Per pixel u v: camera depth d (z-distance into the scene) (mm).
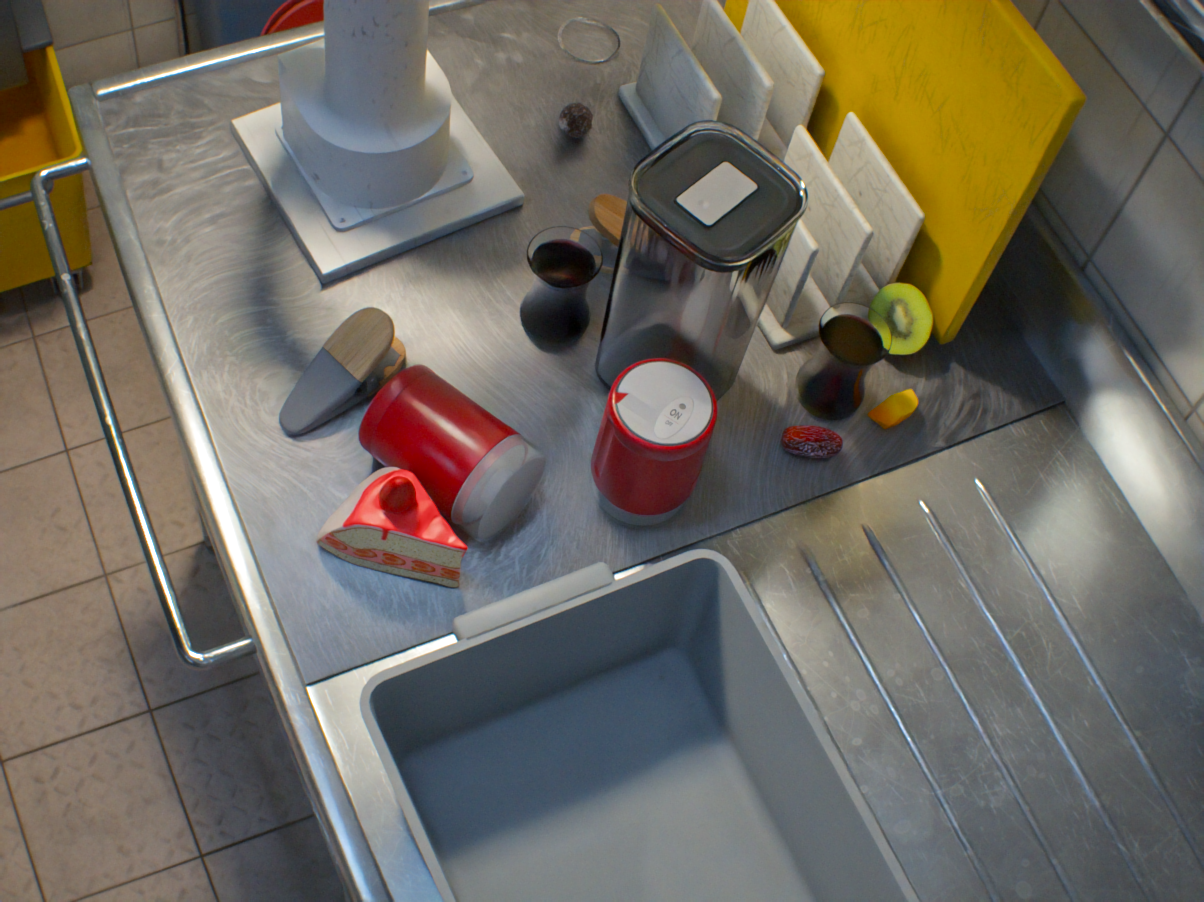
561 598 936
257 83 1284
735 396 1174
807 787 934
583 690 1028
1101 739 1062
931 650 1084
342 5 1045
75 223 2033
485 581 1067
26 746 1843
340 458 1103
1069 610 1115
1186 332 1067
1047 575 1129
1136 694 1085
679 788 1001
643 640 1022
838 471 1150
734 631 969
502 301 1194
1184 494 1103
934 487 1157
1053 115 979
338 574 1055
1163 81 1004
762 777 987
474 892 947
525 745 1004
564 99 1315
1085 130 1103
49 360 2143
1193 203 1016
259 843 1823
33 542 1991
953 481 1162
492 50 1337
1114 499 1173
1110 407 1159
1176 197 1031
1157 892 1004
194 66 1276
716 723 1024
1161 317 1089
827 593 1096
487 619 922
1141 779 1049
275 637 1016
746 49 1209
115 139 1233
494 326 1180
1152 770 1050
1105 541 1151
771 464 1146
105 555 1996
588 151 1287
